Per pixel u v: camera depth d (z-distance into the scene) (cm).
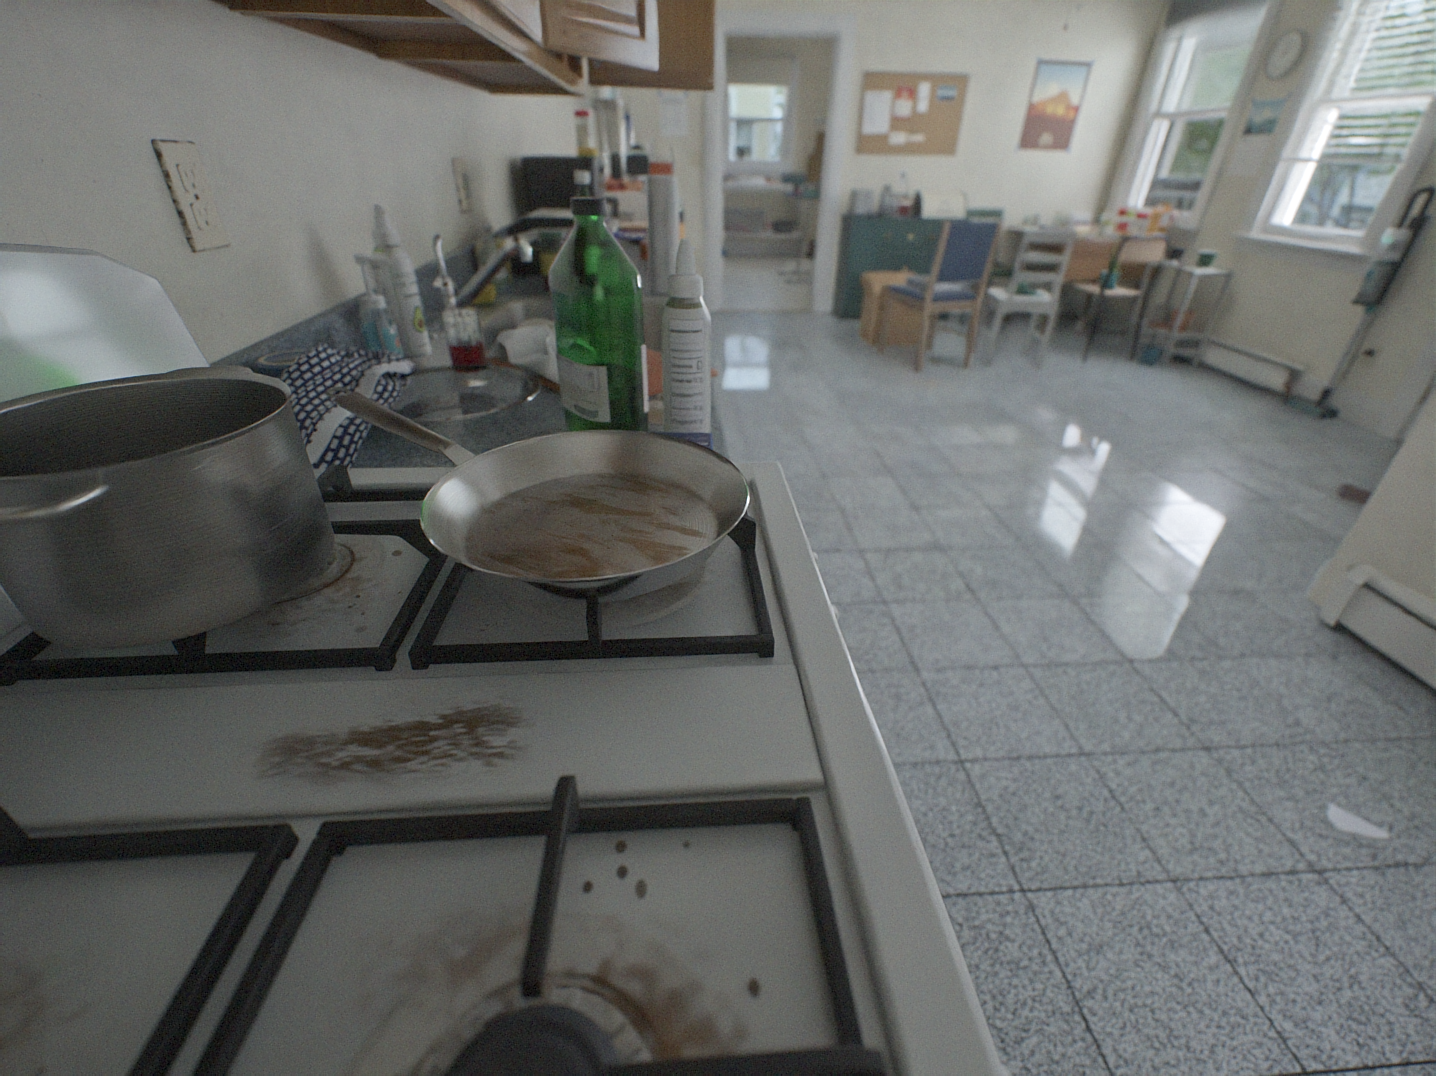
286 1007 26.7
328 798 34.4
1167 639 193.8
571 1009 25.2
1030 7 485.7
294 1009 26.7
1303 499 276.9
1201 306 463.1
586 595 41.2
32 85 56.5
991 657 185.3
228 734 38.0
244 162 84.5
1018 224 565.4
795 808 33.6
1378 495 191.3
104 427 45.2
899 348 482.1
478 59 124.9
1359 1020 108.2
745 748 37.8
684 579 53.7
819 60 809.9
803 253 878.1
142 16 68.5
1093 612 204.7
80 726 38.3
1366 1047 104.9
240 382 46.8
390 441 83.0
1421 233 324.7
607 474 59.1
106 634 37.2
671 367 74.8
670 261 169.1
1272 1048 104.6
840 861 32.7
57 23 58.9
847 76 497.8
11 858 30.5
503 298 161.6
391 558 55.9
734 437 324.9
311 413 76.1
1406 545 184.3
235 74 83.2
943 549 236.3
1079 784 148.1
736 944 29.2
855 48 490.6
